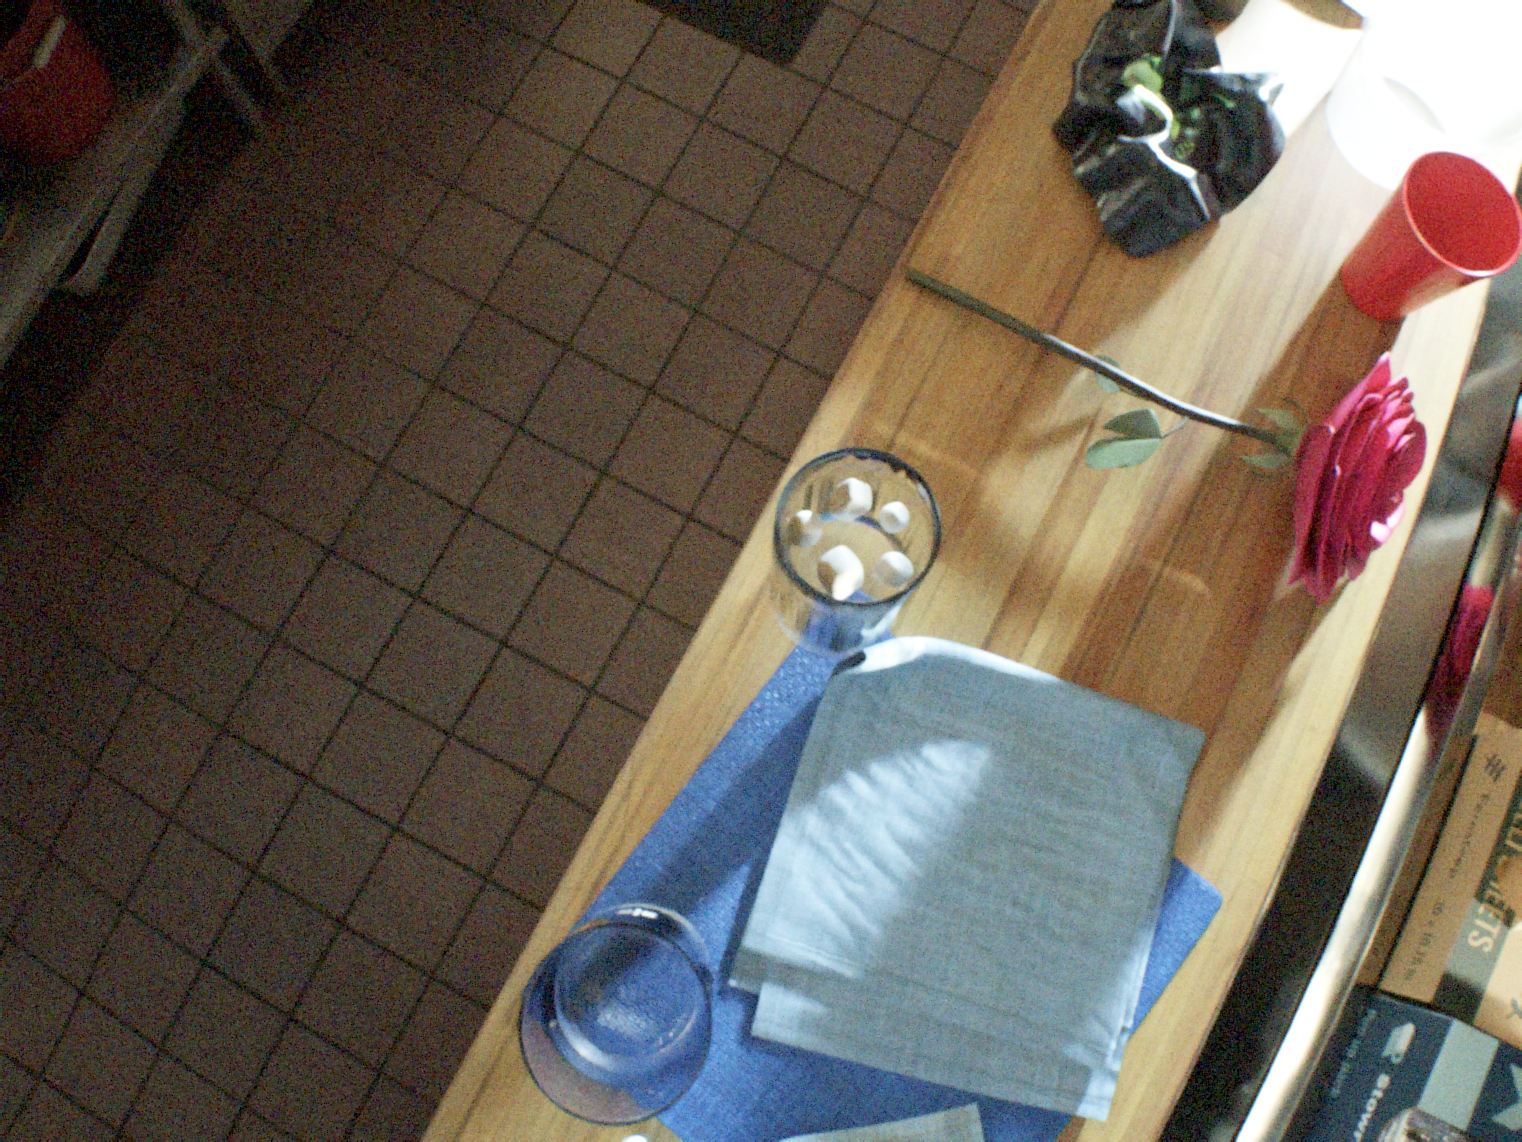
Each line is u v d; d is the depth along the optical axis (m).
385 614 1.627
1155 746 0.536
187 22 1.454
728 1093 0.510
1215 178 0.606
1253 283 0.599
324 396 1.692
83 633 1.612
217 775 1.575
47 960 1.513
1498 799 0.488
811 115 1.804
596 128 1.792
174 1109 1.477
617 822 0.535
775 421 1.698
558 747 1.594
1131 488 0.574
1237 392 0.585
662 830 0.533
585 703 1.607
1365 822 0.540
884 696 0.542
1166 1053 0.518
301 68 1.809
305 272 1.733
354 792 1.574
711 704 0.547
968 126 1.805
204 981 1.517
